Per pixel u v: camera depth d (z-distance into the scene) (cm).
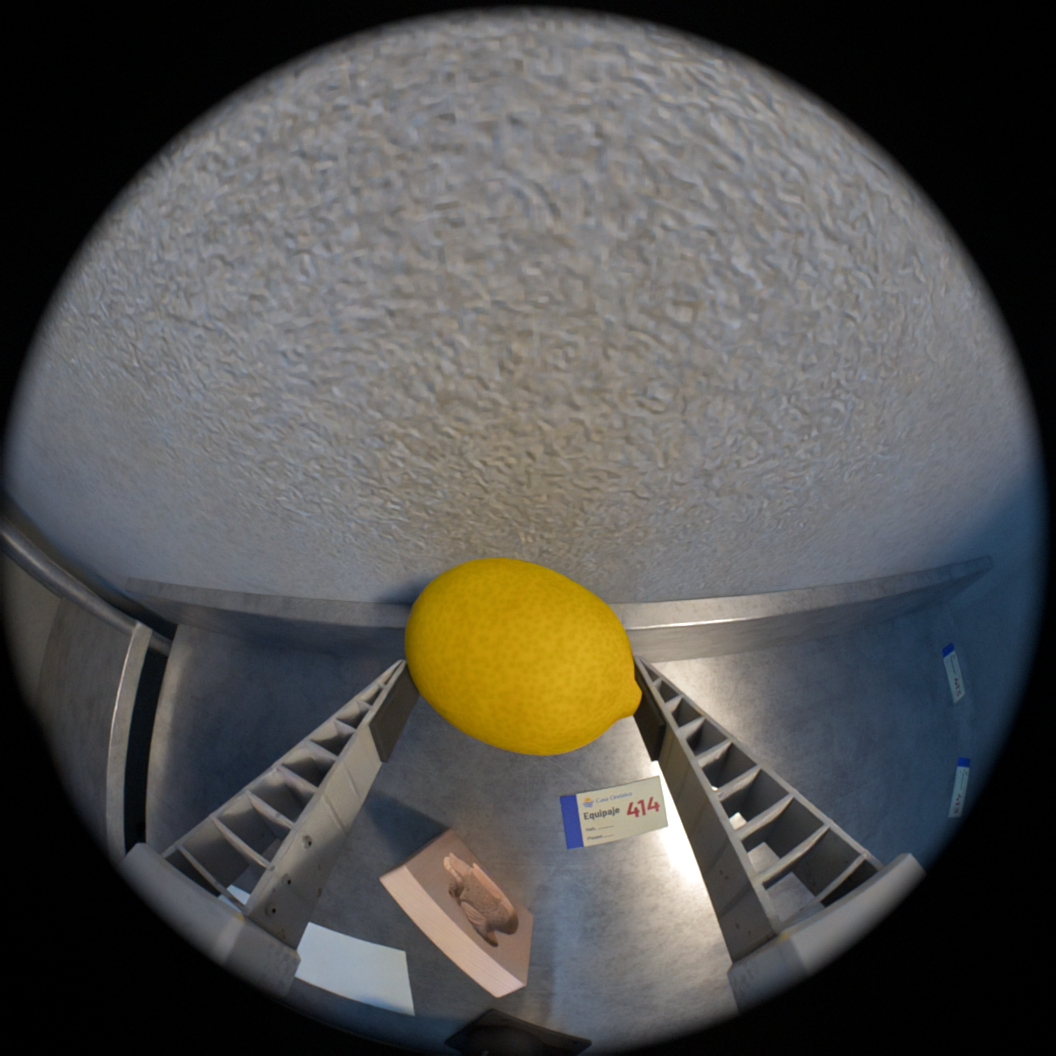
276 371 7.2
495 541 14.2
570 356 7.4
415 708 25.5
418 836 19.3
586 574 16.5
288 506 12.3
